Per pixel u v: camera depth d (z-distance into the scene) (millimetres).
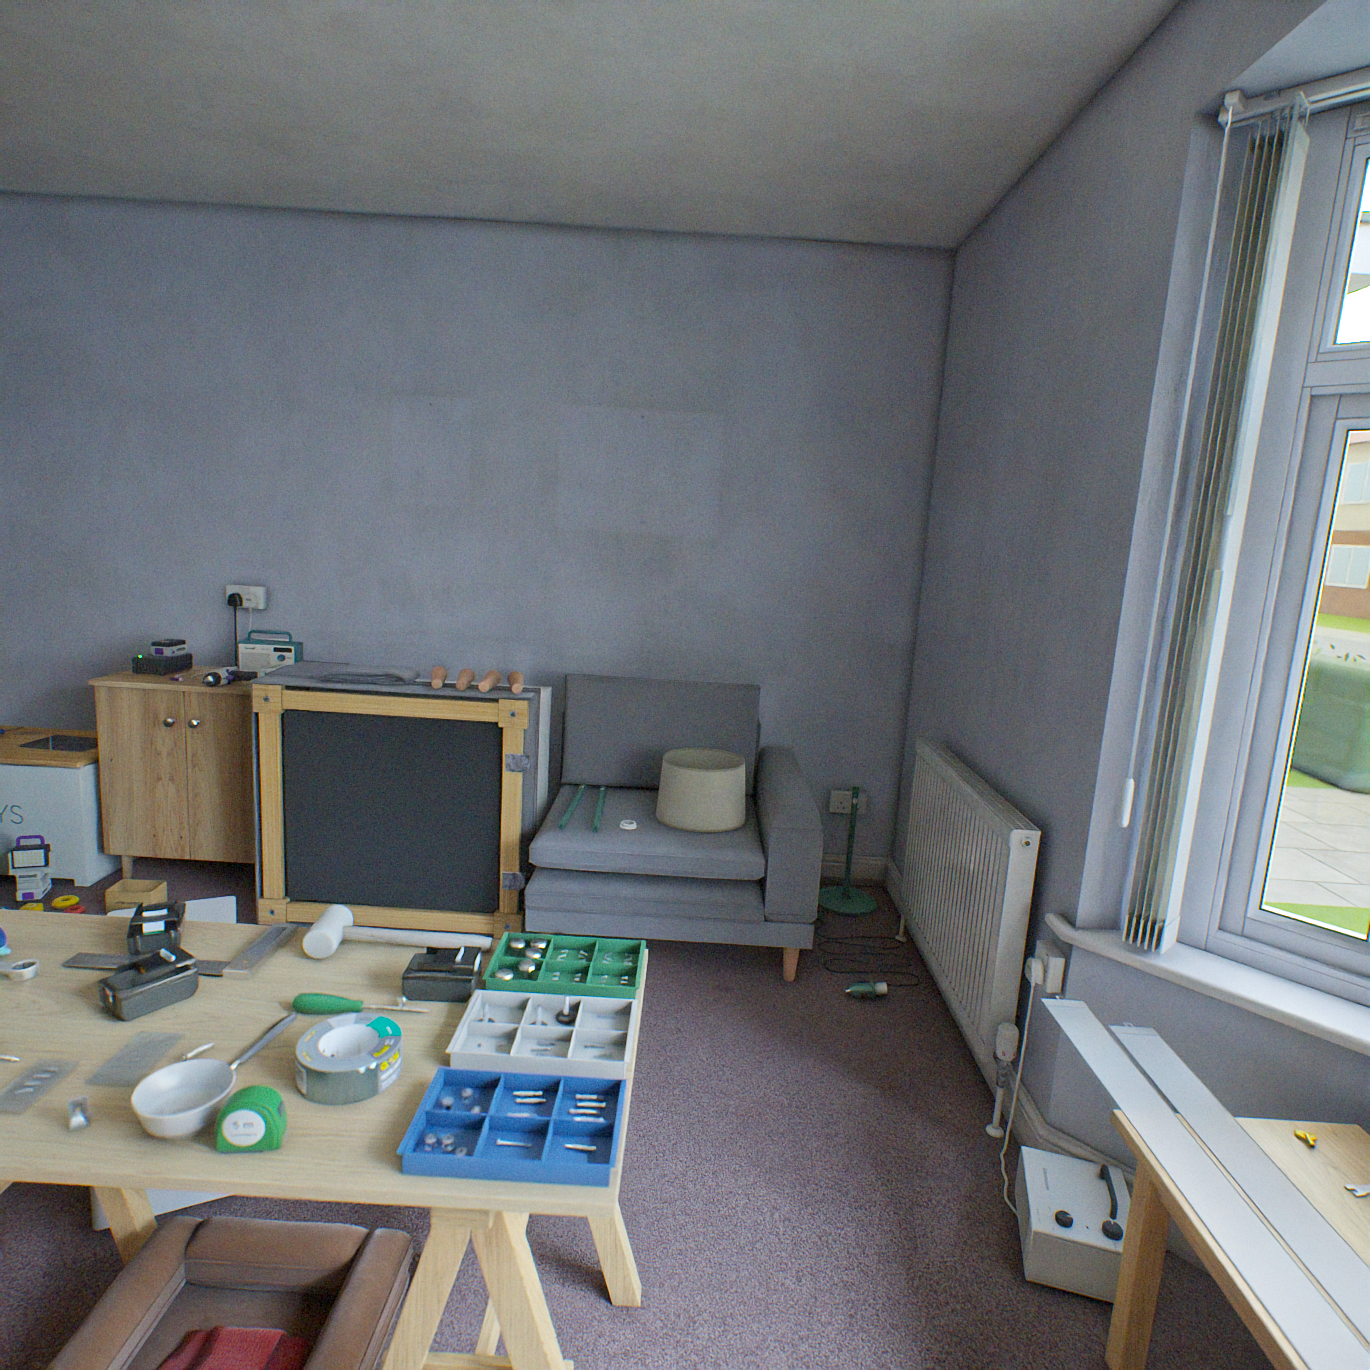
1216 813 1753
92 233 3145
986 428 2654
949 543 2973
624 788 3168
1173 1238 1744
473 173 2695
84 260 3161
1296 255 1588
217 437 3263
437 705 2717
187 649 3404
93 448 3276
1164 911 1737
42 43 2070
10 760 2973
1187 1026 1712
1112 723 1780
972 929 2221
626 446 3250
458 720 2755
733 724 3071
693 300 3159
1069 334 2078
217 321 3192
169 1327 1428
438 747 2763
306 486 3290
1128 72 1854
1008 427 2460
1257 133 1530
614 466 3263
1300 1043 1576
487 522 3305
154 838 3061
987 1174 1935
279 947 1475
